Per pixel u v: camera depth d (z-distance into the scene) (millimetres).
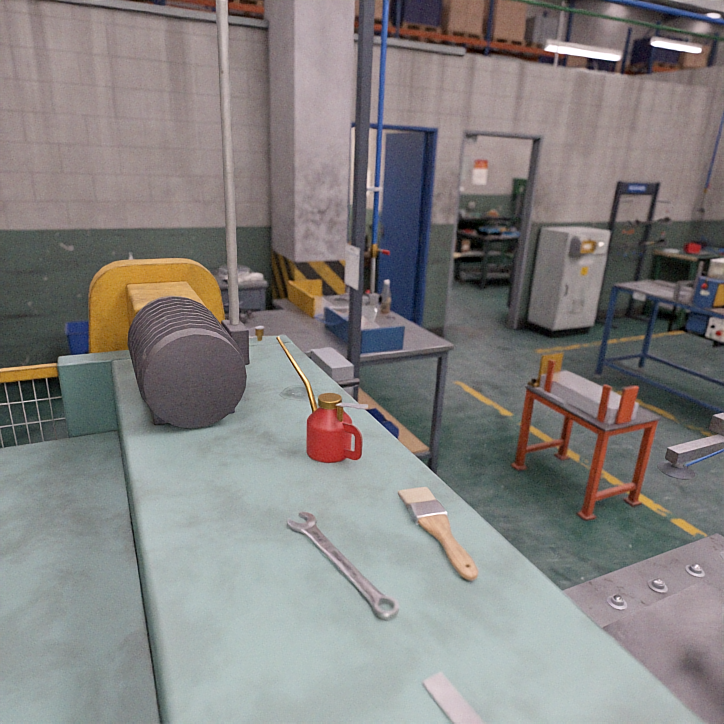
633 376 4764
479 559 772
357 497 900
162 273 1517
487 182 10730
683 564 1576
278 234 4741
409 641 637
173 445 1033
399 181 5904
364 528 826
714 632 1315
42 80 3885
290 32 3956
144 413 1152
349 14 4008
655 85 6200
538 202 6052
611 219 6554
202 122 4398
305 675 590
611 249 6751
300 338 3014
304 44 3948
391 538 807
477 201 10777
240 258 4882
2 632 870
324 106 4148
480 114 5405
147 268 1496
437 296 5900
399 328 2952
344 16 3999
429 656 619
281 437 1079
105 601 937
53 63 3879
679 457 1259
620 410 2909
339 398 992
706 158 6923
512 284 7085
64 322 4455
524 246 6193
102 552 1049
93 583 974
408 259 5900
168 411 1054
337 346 3007
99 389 1446
